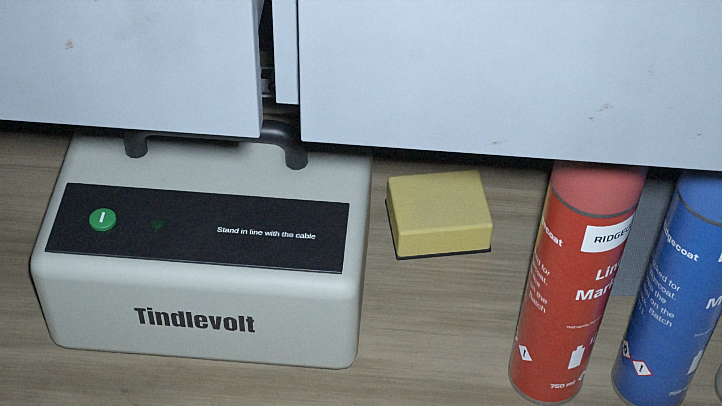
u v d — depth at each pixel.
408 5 0.492
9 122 1.194
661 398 0.961
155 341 0.977
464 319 1.041
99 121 0.560
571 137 0.544
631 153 0.548
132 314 0.950
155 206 0.952
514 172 1.164
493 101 0.530
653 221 1.115
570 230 0.816
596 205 0.789
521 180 1.156
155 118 0.555
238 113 0.549
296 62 0.561
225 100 0.543
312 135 0.556
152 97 0.545
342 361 0.980
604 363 1.013
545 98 0.526
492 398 0.986
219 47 0.518
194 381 0.990
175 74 0.533
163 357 1.006
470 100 0.531
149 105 0.549
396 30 0.503
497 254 1.092
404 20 0.498
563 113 0.532
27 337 1.016
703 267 0.830
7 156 1.161
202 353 0.985
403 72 0.521
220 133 0.560
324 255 0.922
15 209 1.115
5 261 1.072
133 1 0.502
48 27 0.517
